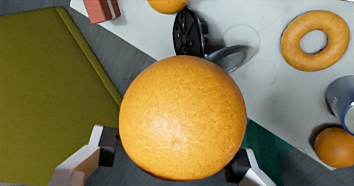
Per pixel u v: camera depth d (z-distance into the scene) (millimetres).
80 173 112
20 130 938
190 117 109
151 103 114
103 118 1360
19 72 1012
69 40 1325
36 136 986
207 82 117
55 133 1066
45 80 1109
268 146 1169
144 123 114
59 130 1088
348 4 386
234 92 124
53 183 105
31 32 1127
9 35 1027
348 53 418
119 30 497
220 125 113
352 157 423
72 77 1258
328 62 401
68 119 1150
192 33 399
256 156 1111
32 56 1090
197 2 437
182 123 109
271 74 465
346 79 420
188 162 113
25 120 968
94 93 1362
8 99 937
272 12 416
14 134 914
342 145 426
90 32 1422
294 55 409
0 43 982
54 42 1228
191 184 1799
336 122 479
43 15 1223
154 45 494
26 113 981
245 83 486
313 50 428
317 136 474
